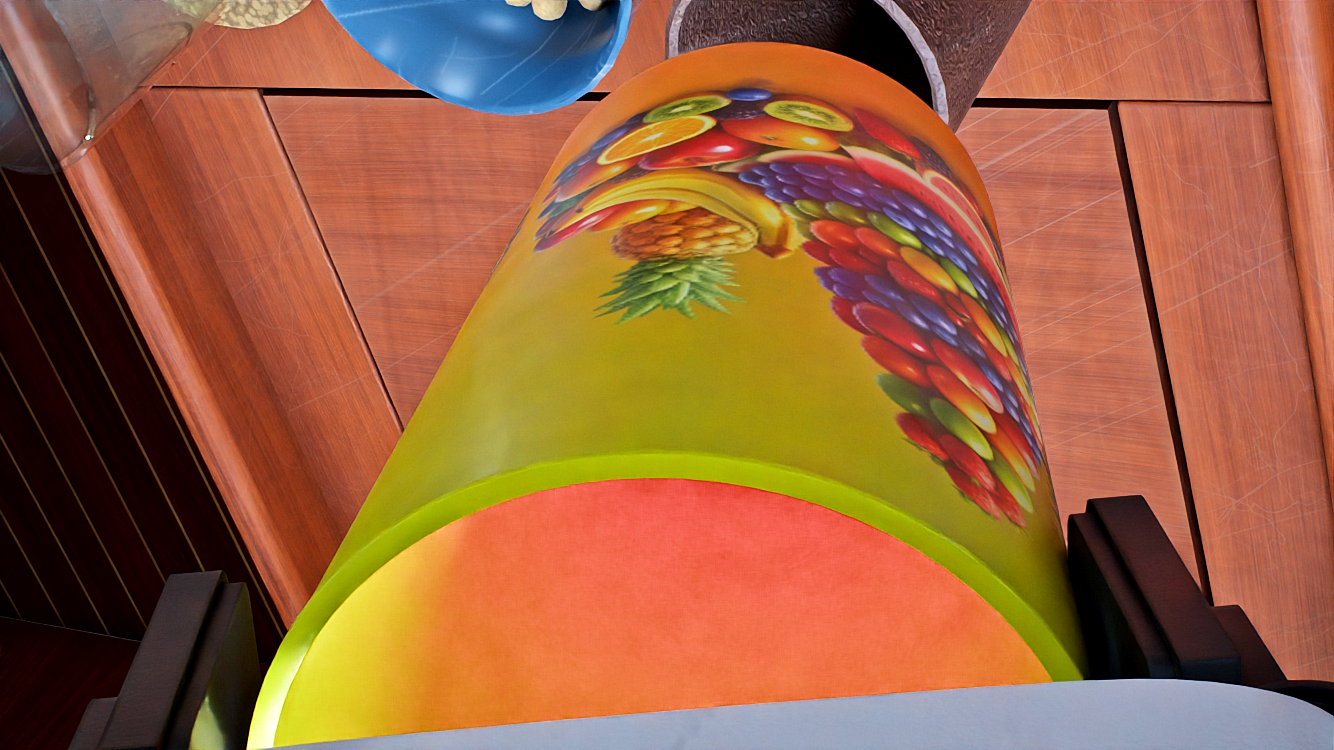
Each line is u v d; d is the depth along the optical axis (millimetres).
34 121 1976
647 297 233
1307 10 472
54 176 2010
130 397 2166
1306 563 604
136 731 198
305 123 676
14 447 2314
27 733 2366
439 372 254
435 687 266
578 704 286
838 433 209
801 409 211
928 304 248
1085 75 542
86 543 2365
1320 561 601
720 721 165
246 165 700
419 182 669
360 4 586
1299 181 497
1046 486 242
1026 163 565
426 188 669
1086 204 565
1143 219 560
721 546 322
